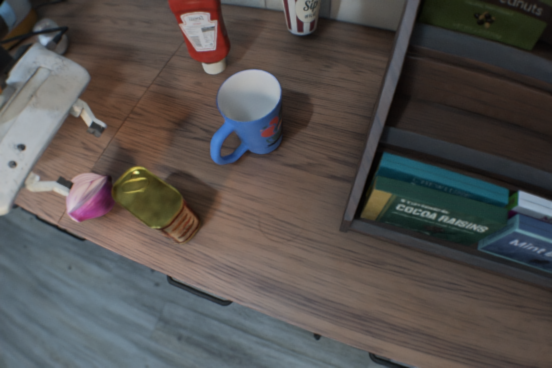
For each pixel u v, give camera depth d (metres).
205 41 0.499
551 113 0.325
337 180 0.450
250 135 0.408
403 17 0.272
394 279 0.381
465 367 0.328
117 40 0.645
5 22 0.315
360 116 0.500
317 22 0.562
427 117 0.378
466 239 0.359
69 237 1.420
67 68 0.320
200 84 0.557
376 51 0.569
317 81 0.541
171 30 0.642
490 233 0.325
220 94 0.401
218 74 0.566
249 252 0.409
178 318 1.228
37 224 1.464
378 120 0.315
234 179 0.461
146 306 1.256
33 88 0.292
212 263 0.406
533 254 0.326
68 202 0.405
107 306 1.262
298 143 0.484
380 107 0.310
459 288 0.370
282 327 1.191
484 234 0.332
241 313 1.224
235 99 0.434
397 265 0.389
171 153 0.491
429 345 0.344
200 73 0.570
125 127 0.523
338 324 0.362
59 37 0.328
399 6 0.541
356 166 0.458
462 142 0.358
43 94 0.297
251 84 0.425
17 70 0.279
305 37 0.598
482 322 0.349
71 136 0.525
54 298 1.287
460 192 0.323
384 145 0.370
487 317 0.351
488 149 0.352
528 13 0.286
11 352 1.173
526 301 0.354
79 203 0.407
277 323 1.199
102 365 1.153
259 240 0.416
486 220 0.303
